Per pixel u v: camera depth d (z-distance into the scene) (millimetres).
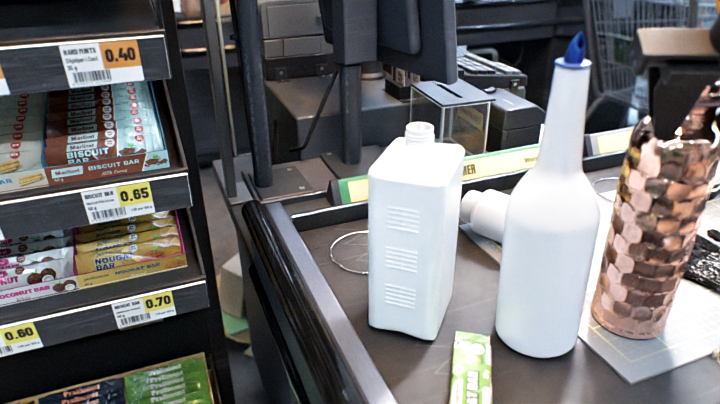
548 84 2730
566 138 444
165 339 1111
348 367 496
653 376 508
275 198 777
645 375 506
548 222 459
